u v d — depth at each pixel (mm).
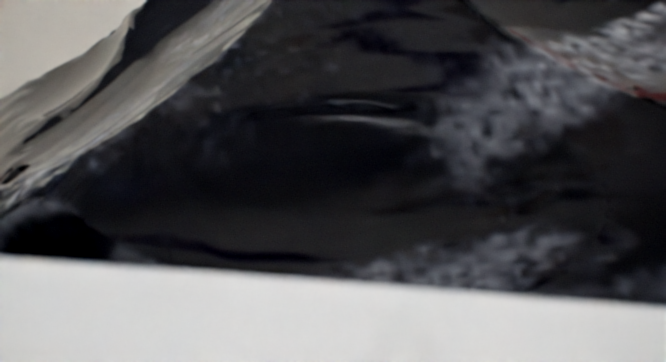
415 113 82
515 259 78
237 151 83
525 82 80
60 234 84
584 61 82
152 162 84
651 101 78
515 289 77
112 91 95
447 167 81
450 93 81
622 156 78
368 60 83
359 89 82
